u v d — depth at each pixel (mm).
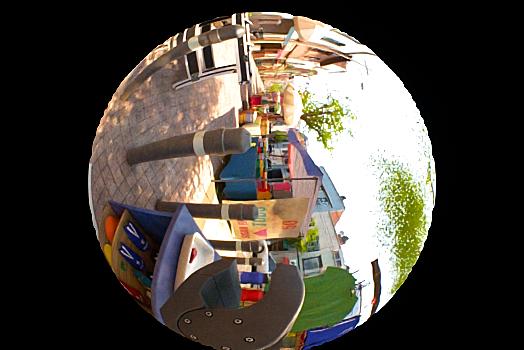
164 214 303
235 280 111
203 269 88
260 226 3132
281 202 2631
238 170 2560
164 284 154
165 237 227
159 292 123
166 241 219
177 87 958
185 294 51
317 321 408
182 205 305
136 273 233
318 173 2090
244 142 545
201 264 339
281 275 88
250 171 2519
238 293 112
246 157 2948
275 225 3068
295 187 3622
